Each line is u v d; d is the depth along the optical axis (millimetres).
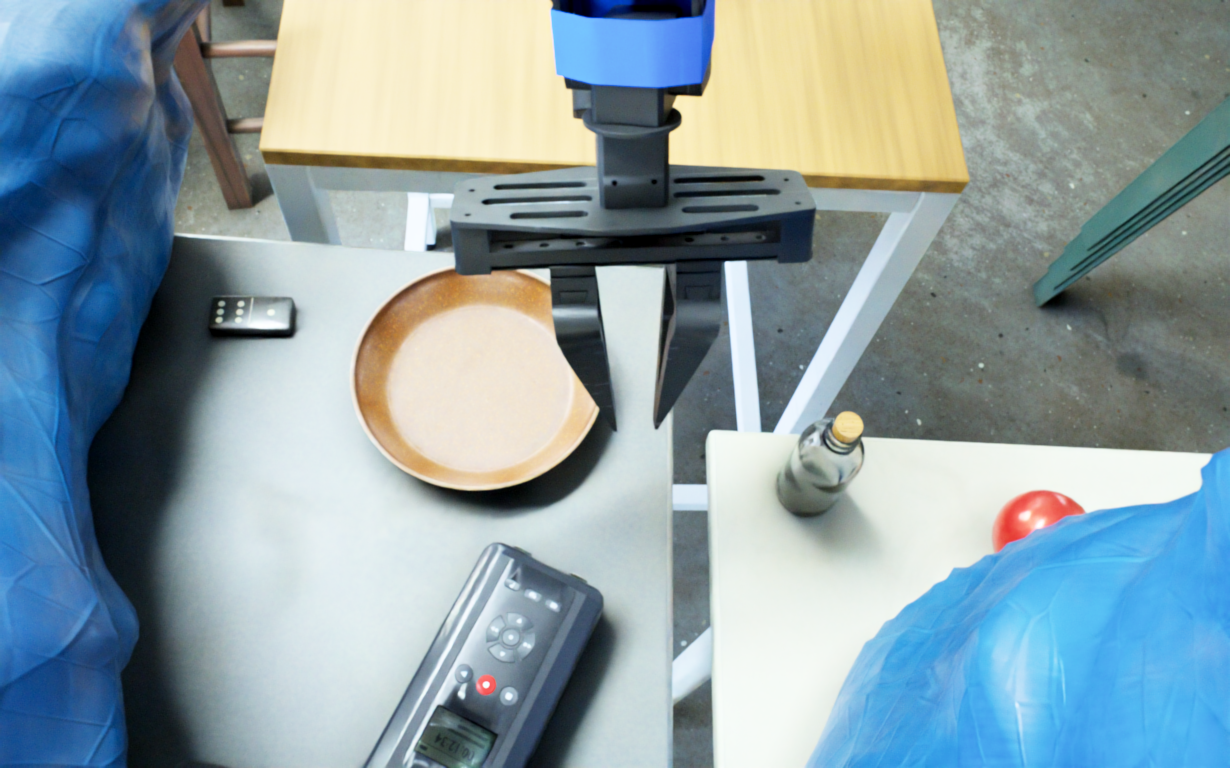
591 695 547
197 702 524
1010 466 670
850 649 604
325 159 652
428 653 515
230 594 550
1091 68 1847
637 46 377
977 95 1787
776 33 734
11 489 407
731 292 1391
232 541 563
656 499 601
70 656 385
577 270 423
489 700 504
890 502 649
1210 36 1919
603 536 587
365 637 548
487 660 513
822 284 1573
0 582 379
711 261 425
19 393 432
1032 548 488
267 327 615
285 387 607
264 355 615
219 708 524
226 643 539
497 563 536
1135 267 1654
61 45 475
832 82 719
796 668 596
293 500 577
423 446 595
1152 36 1902
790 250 426
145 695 523
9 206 454
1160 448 1507
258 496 576
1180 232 1697
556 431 608
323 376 613
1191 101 1837
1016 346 1560
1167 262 1665
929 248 1626
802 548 629
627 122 397
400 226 1537
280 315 619
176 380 602
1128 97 1824
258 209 1524
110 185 510
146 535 560
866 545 635
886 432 1470
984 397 1513
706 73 407
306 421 599
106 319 497
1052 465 674
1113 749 311
